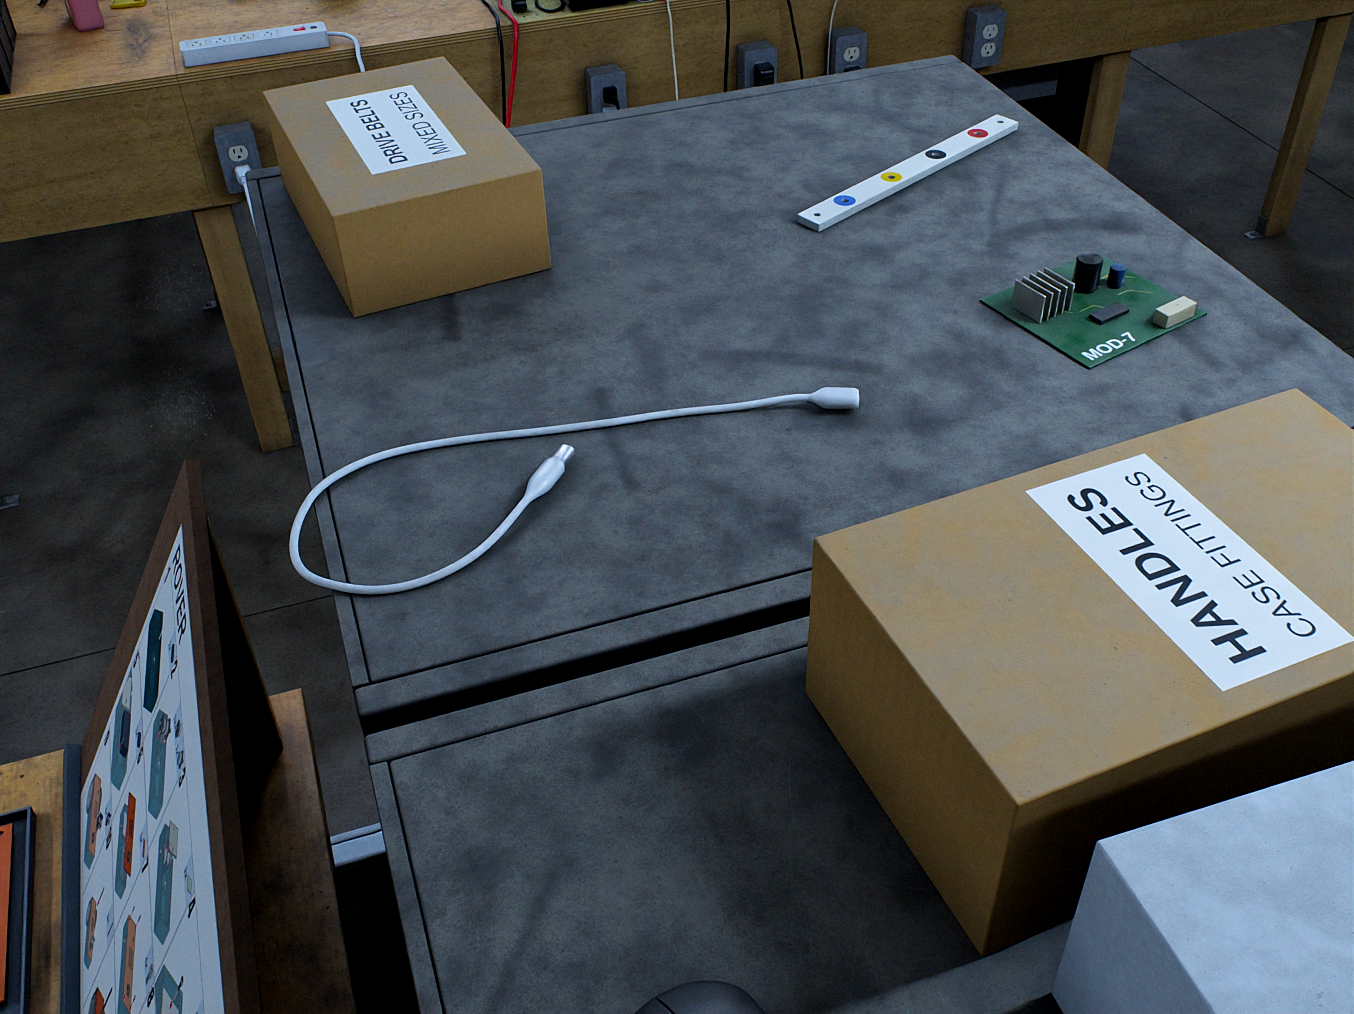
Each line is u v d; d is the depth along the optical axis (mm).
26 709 2370
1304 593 489
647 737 559
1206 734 443
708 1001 437
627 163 967
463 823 528
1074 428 715
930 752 470
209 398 3086
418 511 674
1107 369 756
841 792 535
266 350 2773
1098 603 487
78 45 2473
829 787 537
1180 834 410
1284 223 3538
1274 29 4644
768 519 664
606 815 529
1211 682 457
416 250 805
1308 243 3518
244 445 2947
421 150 831
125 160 2423
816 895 499
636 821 527
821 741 555
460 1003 469
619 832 523
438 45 2483
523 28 2516
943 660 467
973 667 464
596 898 500
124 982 882
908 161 946
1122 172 3849
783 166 958
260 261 3565
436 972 479
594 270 852
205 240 2585
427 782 544
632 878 507
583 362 773
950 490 678
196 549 947
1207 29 3044
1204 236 3558
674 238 881
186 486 1004
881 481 684
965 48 2849
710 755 551
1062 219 890
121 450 2942
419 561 645
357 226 779
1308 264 3437
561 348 784
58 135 2358
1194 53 4499
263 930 1047
